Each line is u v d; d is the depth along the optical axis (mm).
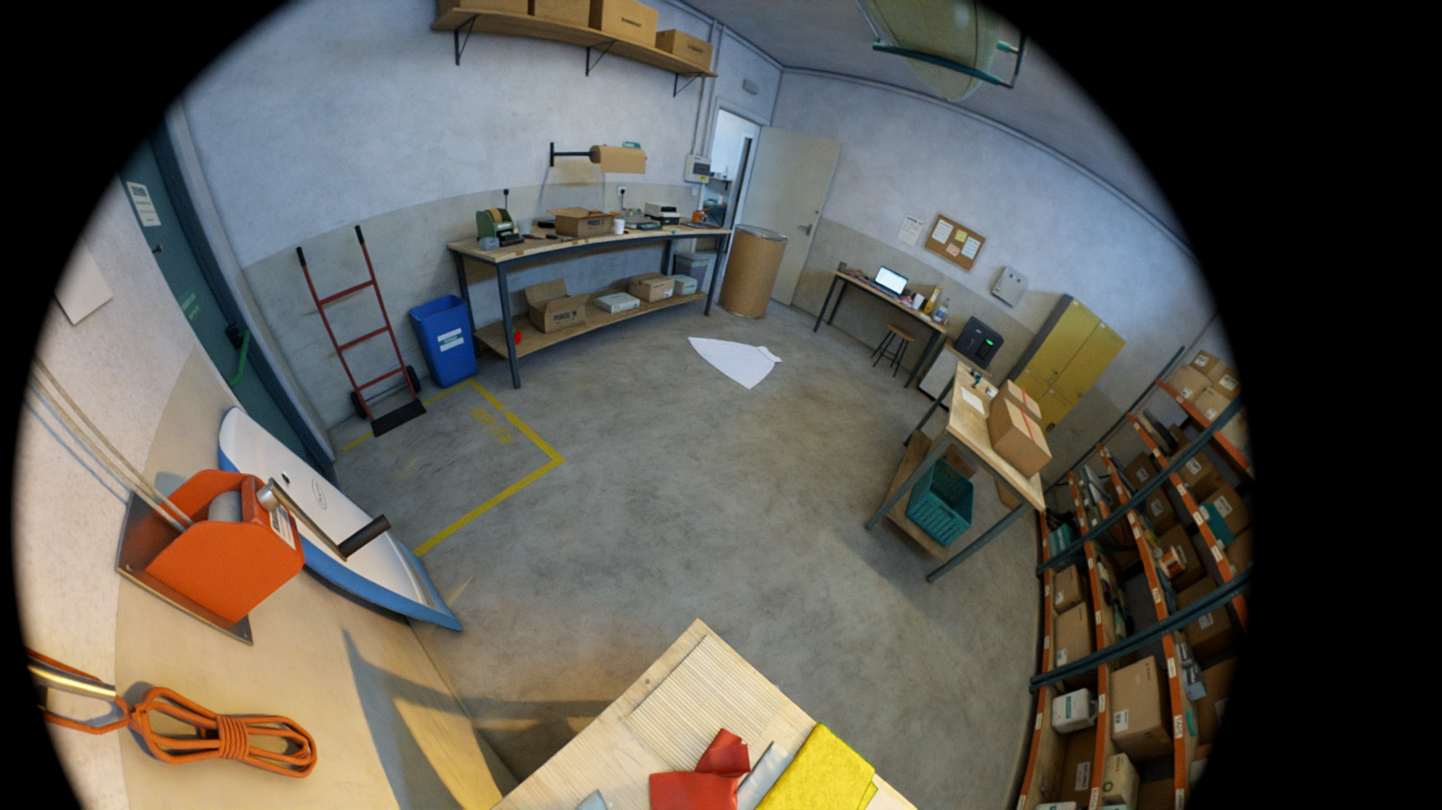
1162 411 1027
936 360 2661
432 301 1918
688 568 1568
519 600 1409
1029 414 1133
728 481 1899
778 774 438
